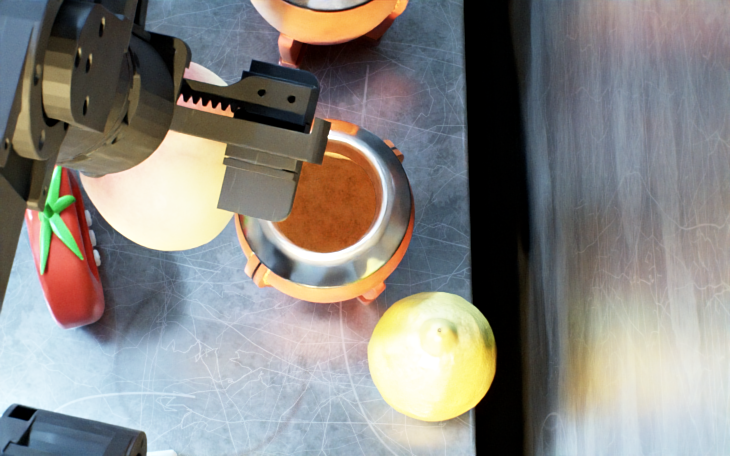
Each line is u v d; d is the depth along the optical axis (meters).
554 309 0.793
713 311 0.432
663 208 0.504
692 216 0.459
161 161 0.676
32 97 0.429
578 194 0.702
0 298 0.451
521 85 0.944
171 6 0.899
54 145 0.462
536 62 0.863
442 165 0.871
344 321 0.847
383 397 0.792
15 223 0.452
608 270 0.618
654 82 0.516
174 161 0.676
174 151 0.677
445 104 0.880
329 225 0.843
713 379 0.432
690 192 0.462
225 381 0.839
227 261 0.857
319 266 0.752
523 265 0.943
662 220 0.506
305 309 0.849
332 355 0.842
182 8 0.898
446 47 0.890
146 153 0.601
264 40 0.892
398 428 0.831
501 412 1.095
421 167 0.870
